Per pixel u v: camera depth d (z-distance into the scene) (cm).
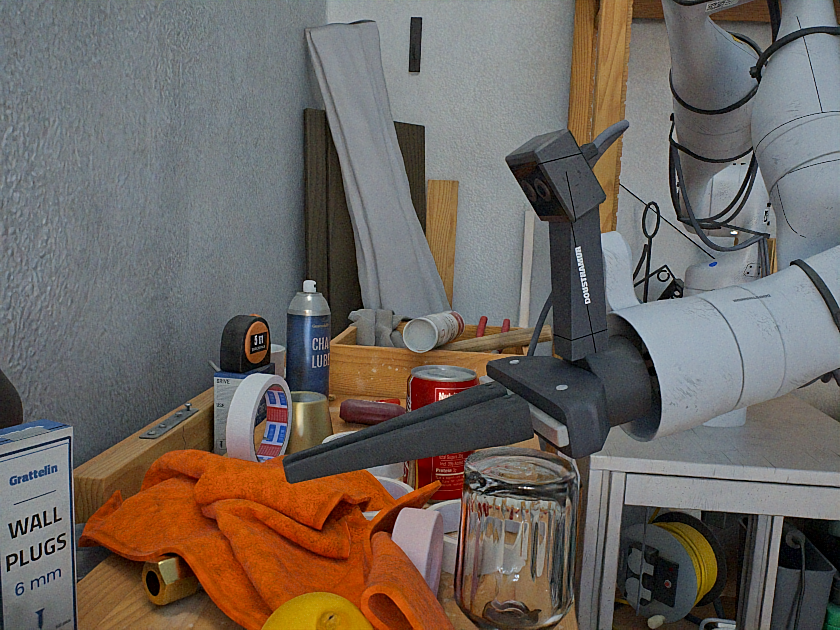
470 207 182.5
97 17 78.5
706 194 90.7
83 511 67.0
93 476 66.7
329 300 165.8
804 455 82.7
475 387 41.5
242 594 46.8
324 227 164.3
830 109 46.6
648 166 177.1
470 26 176.7
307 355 92.8
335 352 106.2
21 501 38.9
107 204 82.4
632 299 42.0
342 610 36.1
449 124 180.3
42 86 69.3
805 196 46.0
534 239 182.2
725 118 70.8
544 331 110.9
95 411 82.5
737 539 187.4
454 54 177.9
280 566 47.7
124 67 84.7
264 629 36.4
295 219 162.0
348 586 49.5
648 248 171.9
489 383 41.5
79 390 79.0
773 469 77.9
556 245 39.8
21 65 66.2
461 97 179.2
